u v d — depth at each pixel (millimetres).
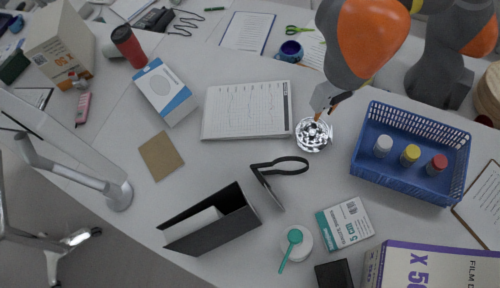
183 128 979
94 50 1241
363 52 467
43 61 1011
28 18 1558
